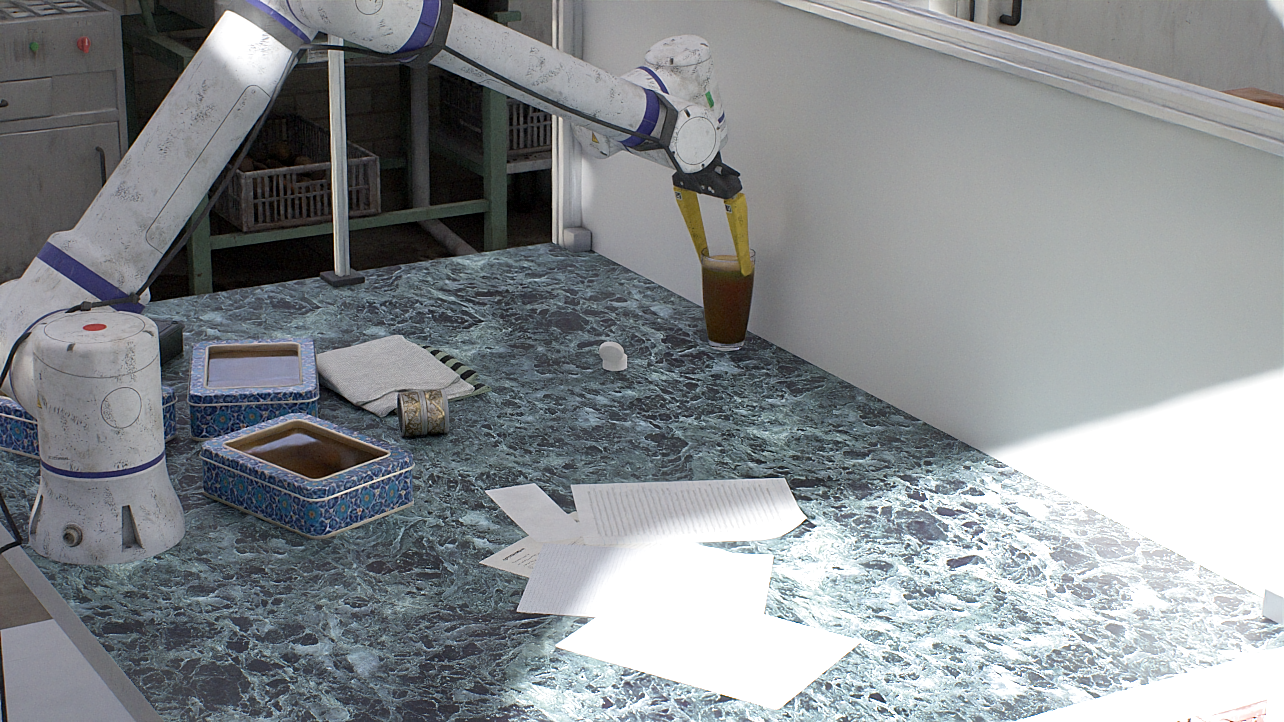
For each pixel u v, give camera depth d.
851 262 3.681
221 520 3.218
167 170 3.228
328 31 3.203
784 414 3.606
